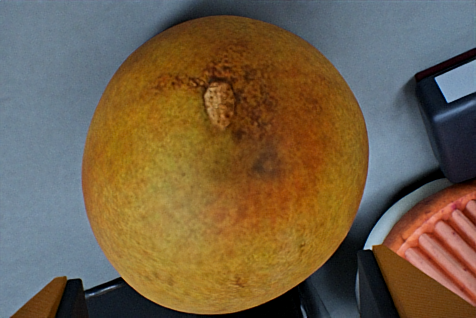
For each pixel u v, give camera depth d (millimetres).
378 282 97
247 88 138
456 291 204
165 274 149
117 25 174
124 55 181
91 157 153
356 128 149
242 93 137
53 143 198
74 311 99
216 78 139
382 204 252
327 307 298
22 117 188
